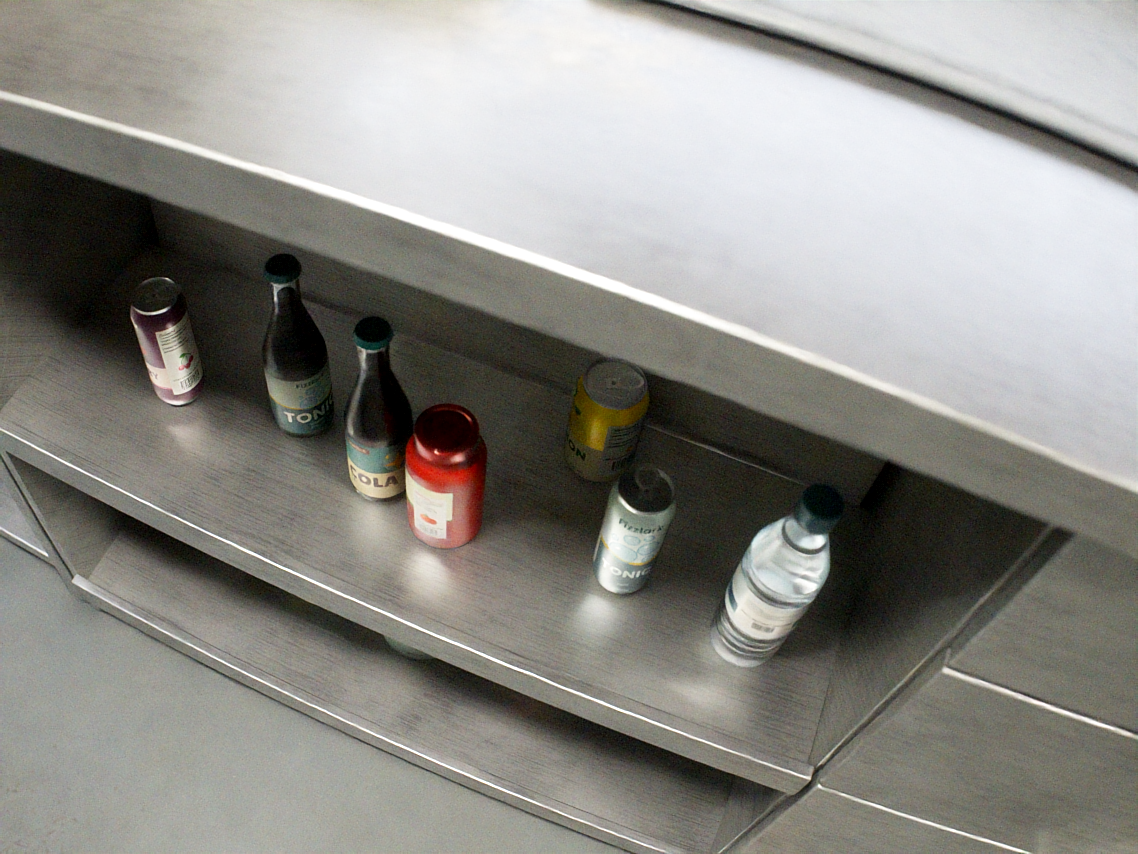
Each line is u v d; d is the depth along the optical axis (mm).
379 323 730
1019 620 472
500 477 900
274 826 1068
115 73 442
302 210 413
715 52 501
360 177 406
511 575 840
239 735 1130
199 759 1103
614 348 407
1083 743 537
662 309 380
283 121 426
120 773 1075
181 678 1163
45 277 880
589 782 1071
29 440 827
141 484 849
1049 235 442
